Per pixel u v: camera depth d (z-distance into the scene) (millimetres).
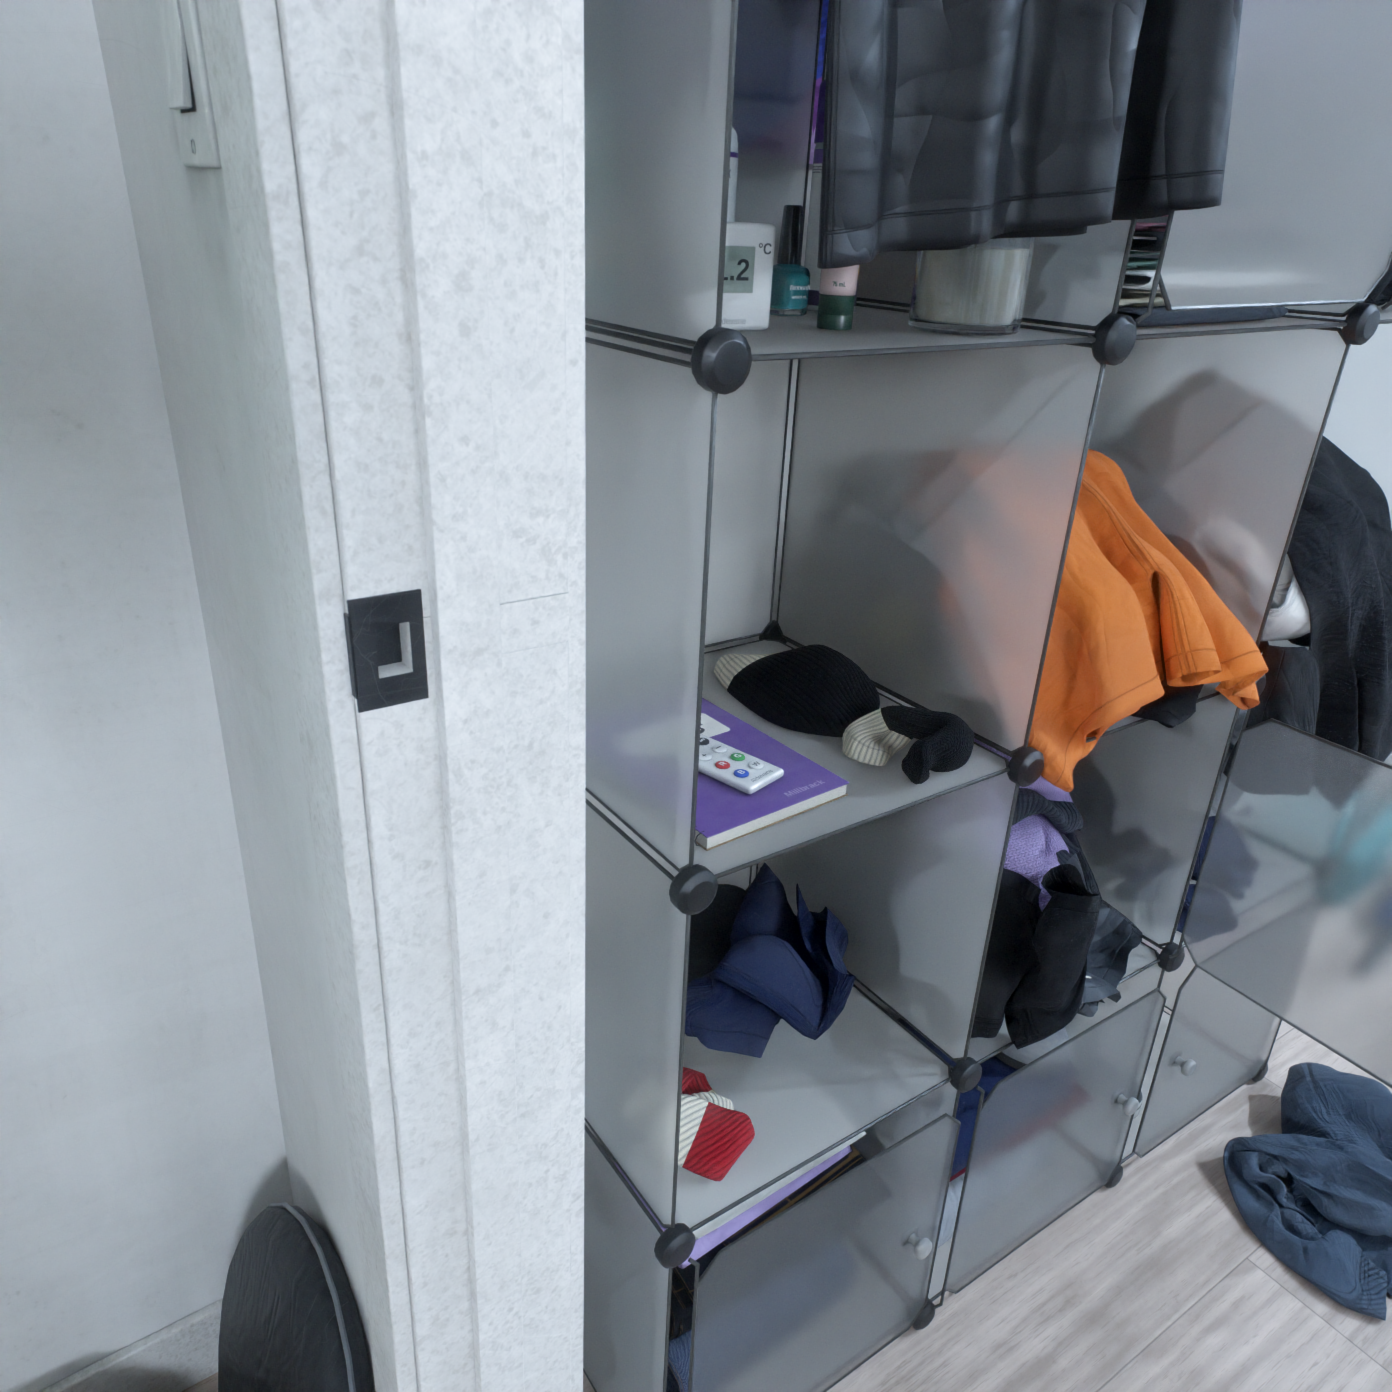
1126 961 1223
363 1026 614
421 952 611
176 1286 1090
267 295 459
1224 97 660
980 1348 1205
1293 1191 1401
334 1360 861
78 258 727
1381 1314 1263
